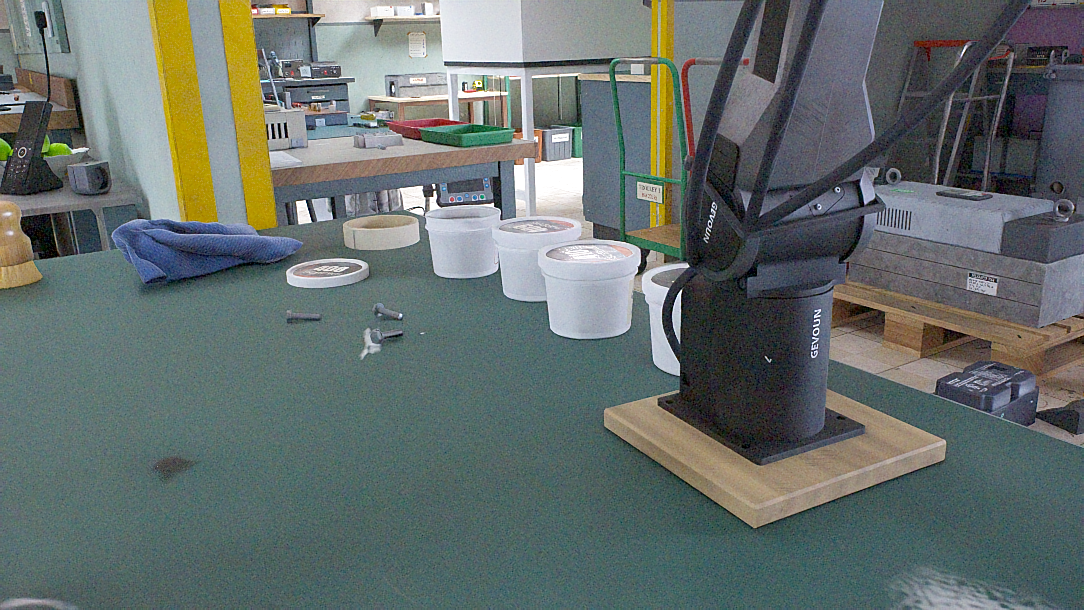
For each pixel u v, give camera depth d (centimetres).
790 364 46.3
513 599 37.7
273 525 44.2
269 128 200.7
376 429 54.7
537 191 609.8
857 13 40.2
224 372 65.1
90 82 186.3
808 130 42.5
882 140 36.9
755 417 47.5
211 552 42.0
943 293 288.2
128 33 133.0
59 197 145.9
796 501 43.2
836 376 60.8
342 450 52.1
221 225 95.0
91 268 97.5
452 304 80.1
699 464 46.2
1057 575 38.2
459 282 87.2
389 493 46.9
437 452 51.4
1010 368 234.6
